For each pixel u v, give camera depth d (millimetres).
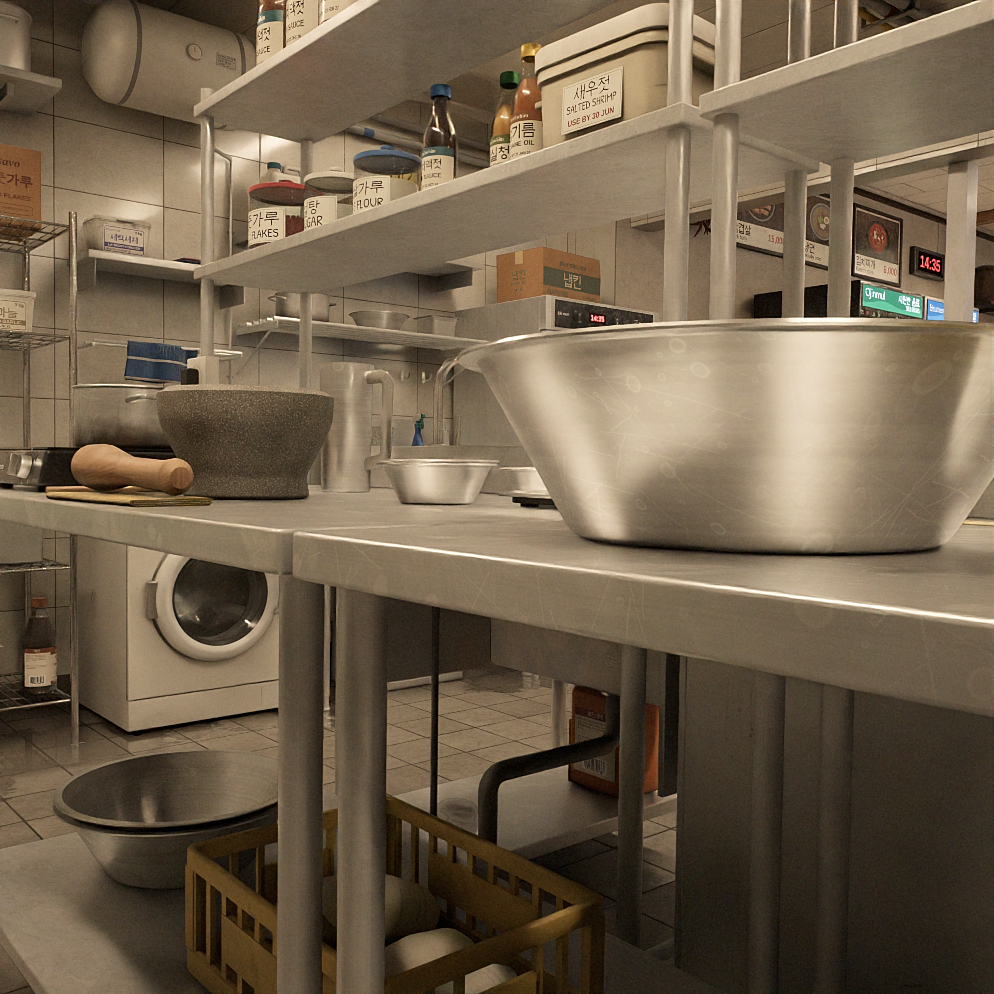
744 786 1372
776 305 5523
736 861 1384
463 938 1246
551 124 1217
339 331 4081
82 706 3587
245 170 4028
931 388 514
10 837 2344
